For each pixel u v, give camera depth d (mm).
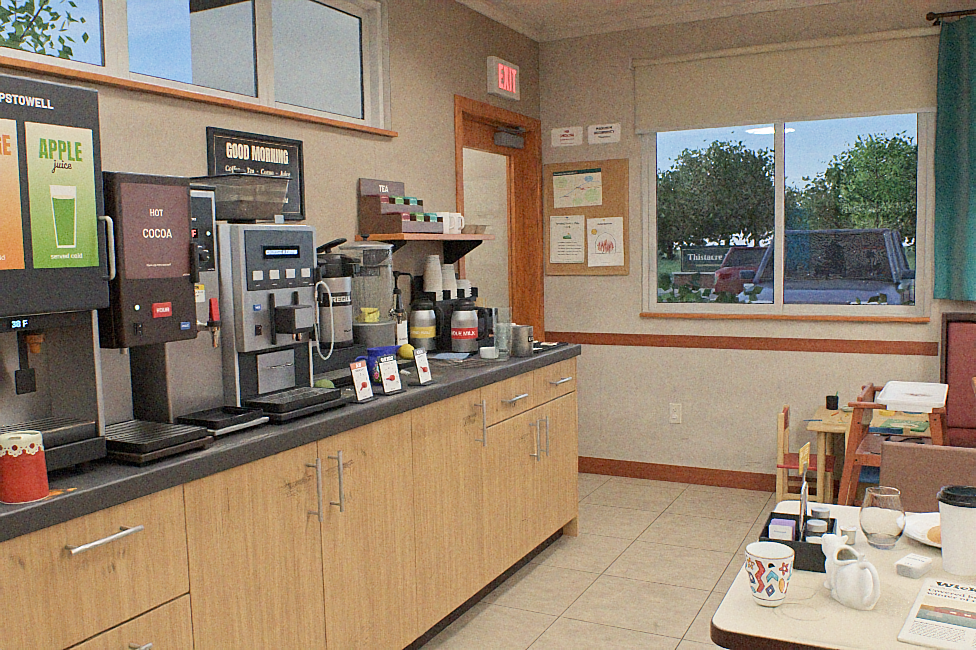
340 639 2396
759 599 1411
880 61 4204
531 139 5039
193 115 2700
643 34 4757
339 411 2389
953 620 1319
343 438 2389
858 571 1391
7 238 1528
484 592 3338
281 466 2160
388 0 3650
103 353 1998
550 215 5105
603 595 3329
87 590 1655
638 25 4747
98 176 1698
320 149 3272
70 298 1649
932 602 1390
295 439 2173
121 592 1728
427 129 3961
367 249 3404
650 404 4940
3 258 1523
